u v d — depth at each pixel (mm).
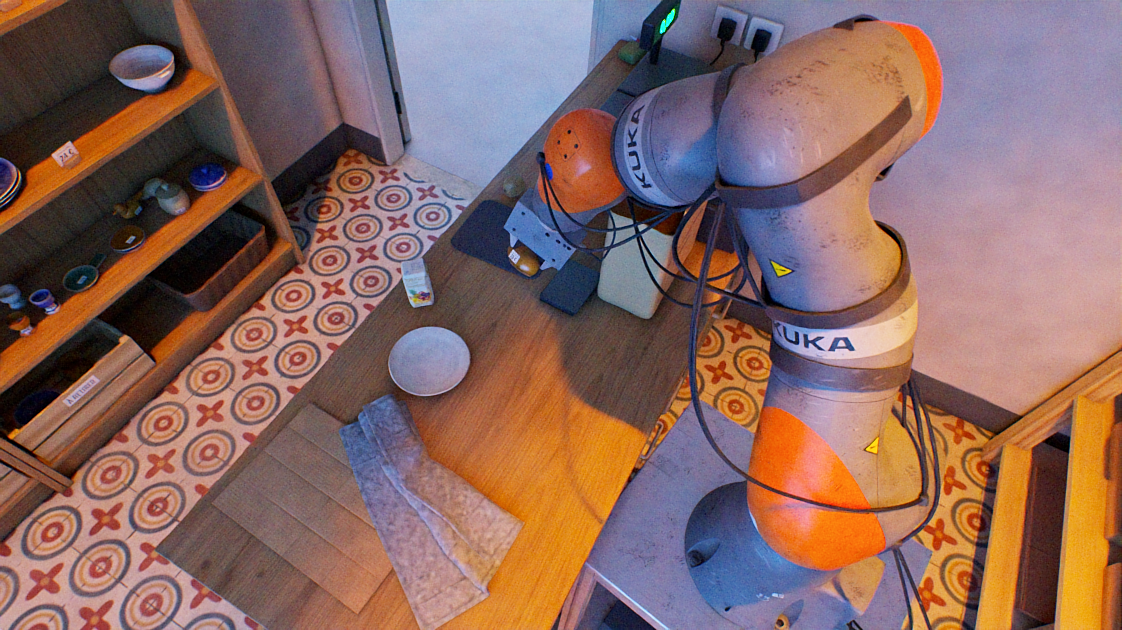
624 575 1009
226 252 2268
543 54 3271
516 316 1199
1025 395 1958
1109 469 1584
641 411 1097
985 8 1291
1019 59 1326
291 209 2574
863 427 615
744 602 935
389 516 966
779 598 898
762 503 690
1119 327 1647
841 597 866
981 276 1735
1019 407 2004
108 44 1716
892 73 486
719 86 629
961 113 1458
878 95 480
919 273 1825
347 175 2701
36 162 1540
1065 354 1784
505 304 1214
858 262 538
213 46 2004
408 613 898
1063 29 1253
